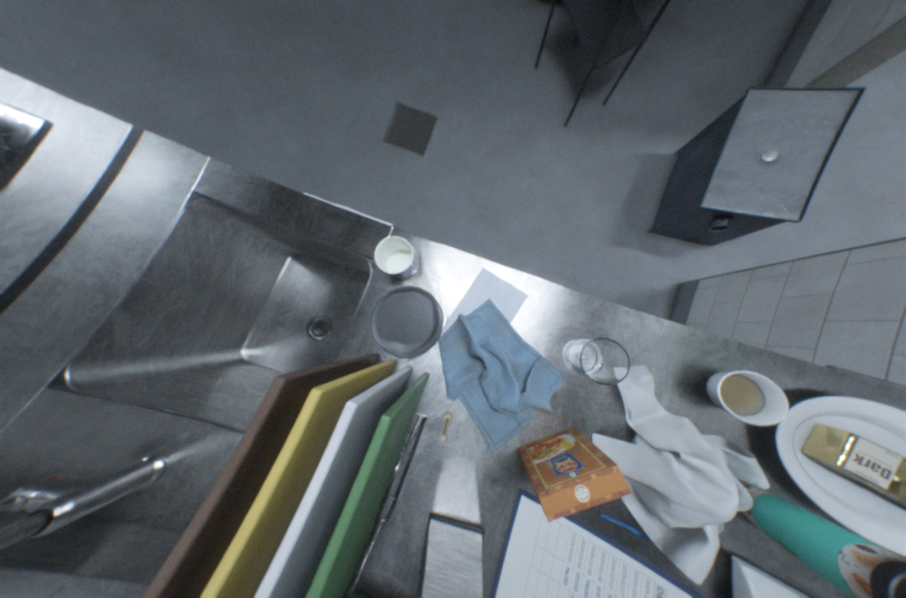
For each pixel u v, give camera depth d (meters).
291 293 0.801
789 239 1.440
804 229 1.445
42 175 0.570
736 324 1.091
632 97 1.570
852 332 0.847
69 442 0.507
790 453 0.466
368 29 1.663
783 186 1.173
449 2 1.673
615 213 1.483
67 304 0.538
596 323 0.513
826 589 0.460
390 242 0.485
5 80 0.592
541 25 1.642
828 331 0.882
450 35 1.650
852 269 0.901
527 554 0.460
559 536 0.462
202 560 0.253
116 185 0.568
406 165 1.552
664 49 1.598
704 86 1.562
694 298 1.304
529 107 1.582
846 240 1.434
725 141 1.203
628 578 0.455
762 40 1.580
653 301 1.411
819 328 0.898
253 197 0.563
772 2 1.602
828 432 0.466
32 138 0.575
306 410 0.240
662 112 1.553
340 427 0.238
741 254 1.435
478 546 0.437
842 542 0.385
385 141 1.574
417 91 1.611
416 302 0.518
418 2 1.677
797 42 1.508
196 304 0.636
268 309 0.796
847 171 1.477
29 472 0.503
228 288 0.685
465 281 0.530
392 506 0.470
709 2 1.618
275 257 0.774
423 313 0.515
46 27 1.652
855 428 0.480
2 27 1.648
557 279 1.439
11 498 0.434
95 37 1.650
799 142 1.195
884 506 0.467
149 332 0.587
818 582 0.460
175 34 1.658
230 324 0.725
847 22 1.343
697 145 1.389
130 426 0.507
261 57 1.646
